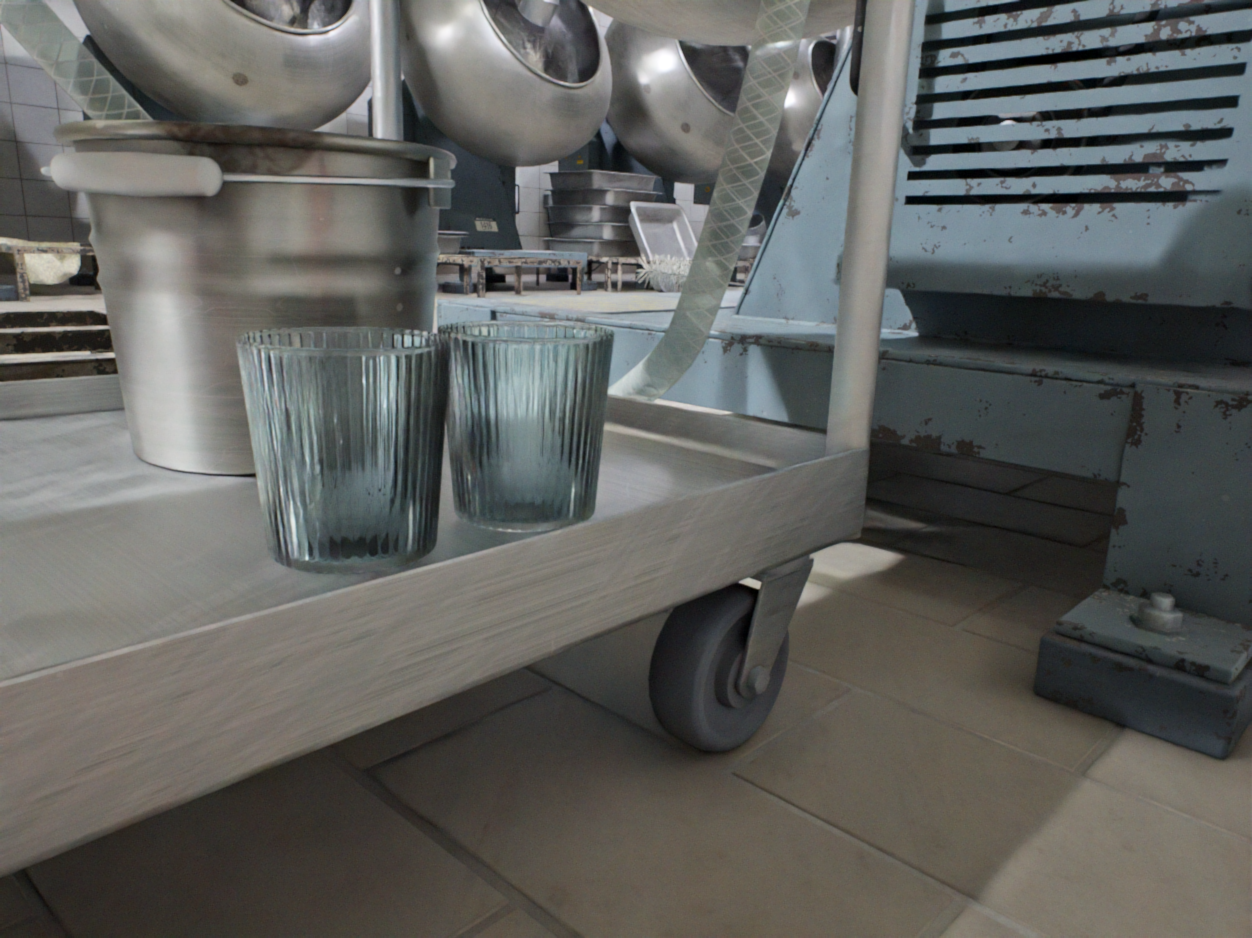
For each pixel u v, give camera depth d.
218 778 0.280
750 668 0.535
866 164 0.497
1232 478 0.627
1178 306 0.775
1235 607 0.637
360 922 0.411
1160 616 0.613
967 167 0.759
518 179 6.890
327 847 0.460
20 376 0.702
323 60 3.699
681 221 5.531
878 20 0.482
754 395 0.895
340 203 0.499
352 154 0.496
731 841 0.473
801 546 0.502
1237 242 0.643
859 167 0.500
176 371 0.508
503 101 4.430
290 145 0.472
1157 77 0.762
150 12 3.350
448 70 4.359
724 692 0.531
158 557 0.395
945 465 1.308
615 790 0.513
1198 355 0.770
